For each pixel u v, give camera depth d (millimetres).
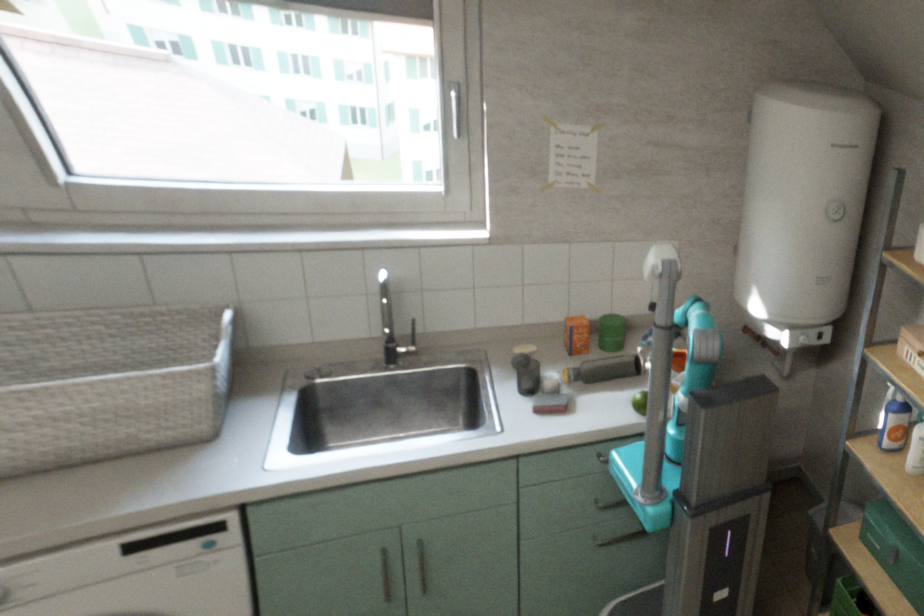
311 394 2109
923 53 2156
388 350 2203
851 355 3014
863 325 2173
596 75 2301
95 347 1915
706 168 2615
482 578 2173
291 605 1917
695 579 1928
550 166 2343
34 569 1644
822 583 2555
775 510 3260
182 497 1667
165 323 1955
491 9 2086
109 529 1628
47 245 1854
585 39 2243
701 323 1839
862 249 2888
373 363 2235
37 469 1710
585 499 2242
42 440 1684
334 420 2172
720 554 1946
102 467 1738
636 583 2491
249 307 2087
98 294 1942
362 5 1990
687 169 2581
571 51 2237
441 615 2154
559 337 2565
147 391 1709
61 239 1870
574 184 2404
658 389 1763
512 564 2206
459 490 2018
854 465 3048
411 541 2008
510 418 2096
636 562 2452
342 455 1841
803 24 2578
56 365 1901
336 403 2158
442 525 2036
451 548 2079
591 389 2296
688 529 1839
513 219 2356
